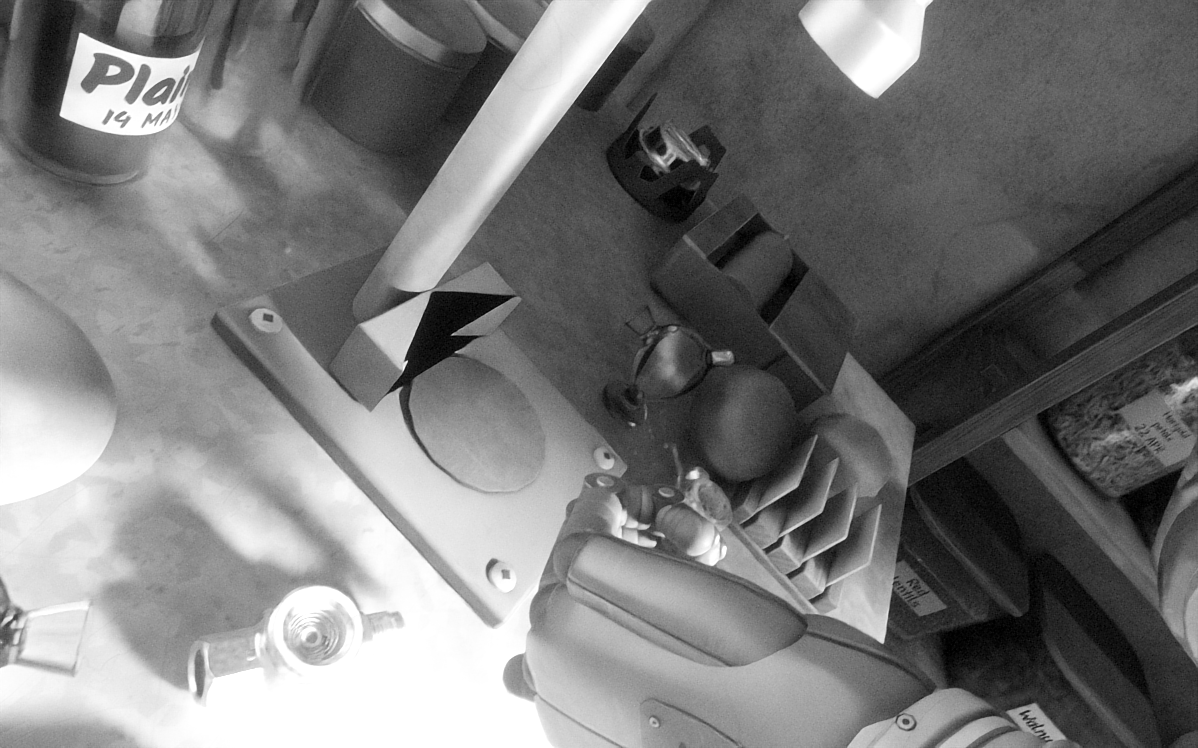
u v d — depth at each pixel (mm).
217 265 345
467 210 315
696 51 1290
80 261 304
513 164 301
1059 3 1060
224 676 232
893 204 1258
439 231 322
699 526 226
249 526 286
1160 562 273
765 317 643
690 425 493
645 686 183
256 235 370
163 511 270
